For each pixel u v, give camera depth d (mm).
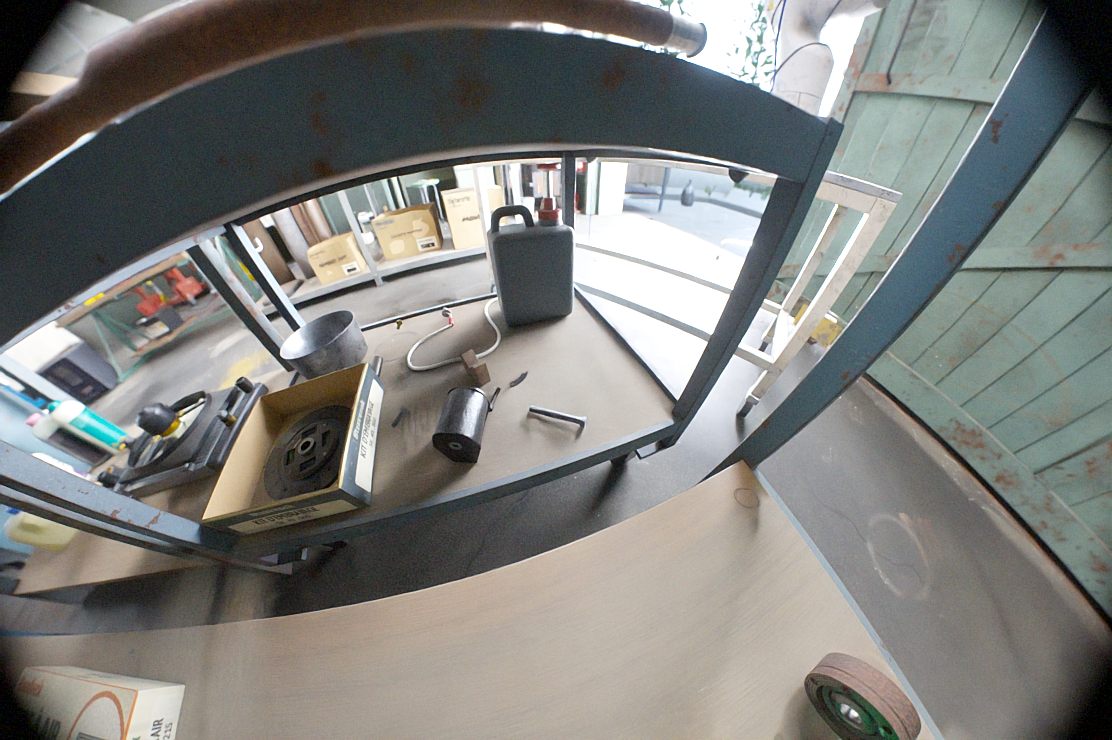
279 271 1264
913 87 296
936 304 471
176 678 118
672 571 252
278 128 55
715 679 173
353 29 66
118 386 880
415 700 166
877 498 450
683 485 538
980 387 392
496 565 439
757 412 669
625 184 2562
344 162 73
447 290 1253
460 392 355
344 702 154
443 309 676
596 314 655
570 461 362
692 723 149
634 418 425
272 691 144
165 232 54
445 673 186
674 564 257
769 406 682
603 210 2490
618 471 570
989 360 361
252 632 178
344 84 55
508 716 163
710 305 1105
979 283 349
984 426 389
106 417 675
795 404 248
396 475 358
